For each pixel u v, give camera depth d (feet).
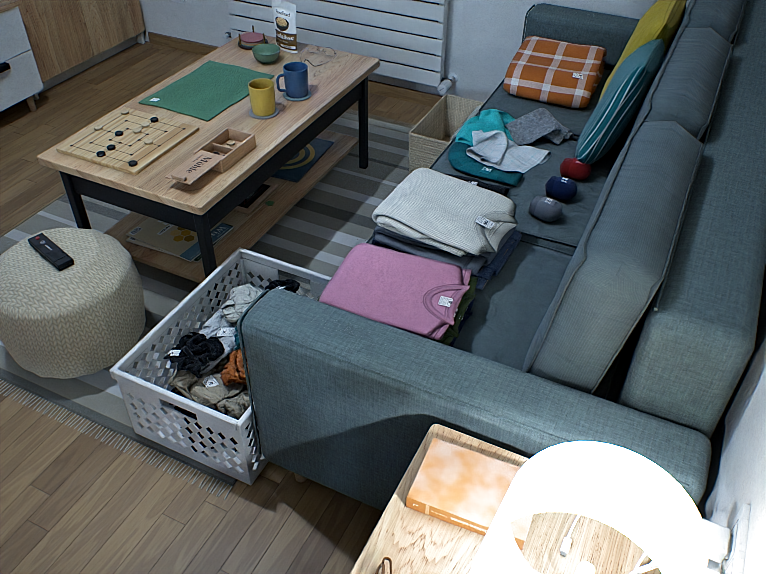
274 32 11.347
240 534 5.594
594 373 4.284
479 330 5.329
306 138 8.011
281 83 8.246
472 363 4.395
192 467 6.044
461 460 3.866
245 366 4.998
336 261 8.157
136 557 5.440
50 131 10.427
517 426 4.082
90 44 11.732
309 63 8.673
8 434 6.301
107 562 5.407
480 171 6.921
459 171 7.009
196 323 7.365
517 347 5.191
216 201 6.519
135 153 6.952
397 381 4.329
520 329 5.332
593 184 6.847
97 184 7.046
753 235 4.319
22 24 10.075
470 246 5.485
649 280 3.788
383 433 4.678
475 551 3.561
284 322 4.657
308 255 8.236
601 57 8.327
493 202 5.925
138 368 6.054
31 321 6.075
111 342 6.506
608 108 6.491
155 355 7.016
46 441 6.248
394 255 5.498
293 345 4.571
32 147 10.075
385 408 4.507
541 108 7.612
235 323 6.338
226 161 6.762
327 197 9.145
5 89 10.136
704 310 3.803
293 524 5.664
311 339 4.551
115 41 12.197
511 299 5.581
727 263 4.109
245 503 5.802
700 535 2.318
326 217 8.811
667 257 3.948
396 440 4.660
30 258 6.367
